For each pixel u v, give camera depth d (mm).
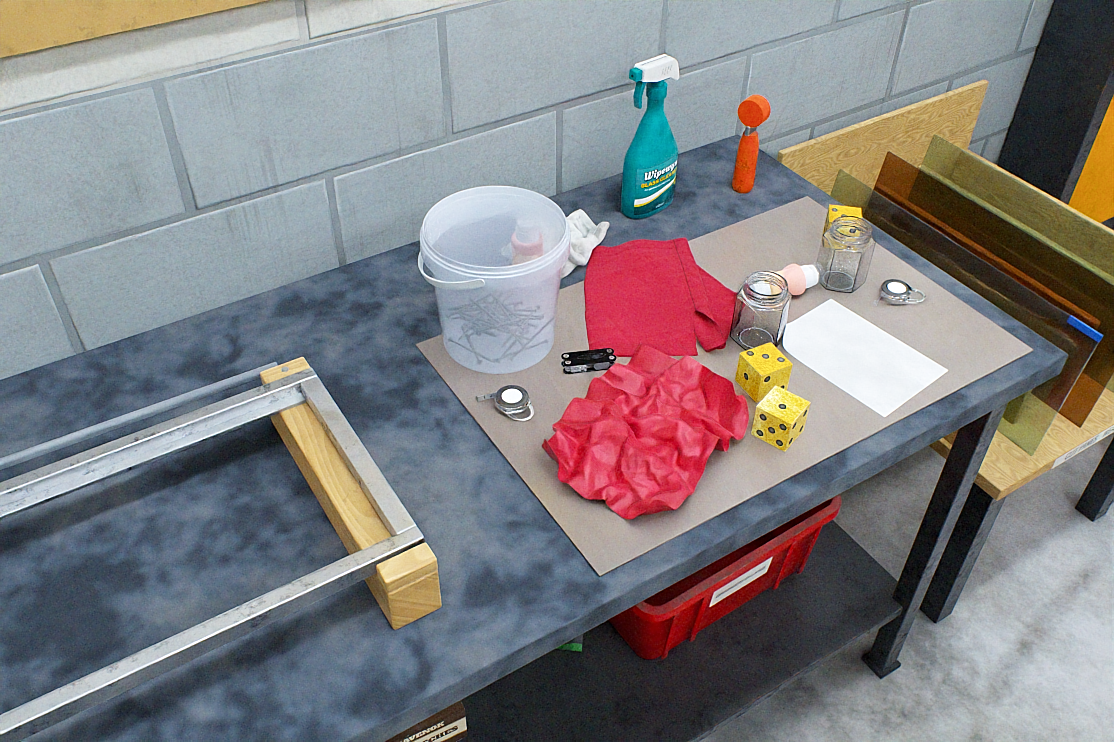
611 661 1803
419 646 1093
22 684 1055
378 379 1407
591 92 1681
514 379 1404
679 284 1547
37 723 933
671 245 1633
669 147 1651
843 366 1429
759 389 1357
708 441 1256
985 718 1965
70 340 1433
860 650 2075
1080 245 2143
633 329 1483
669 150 1653
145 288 1446
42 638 1096
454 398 1380
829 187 2135
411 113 1517
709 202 1748
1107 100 2240
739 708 1737
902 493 2390
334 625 1112
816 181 2098
